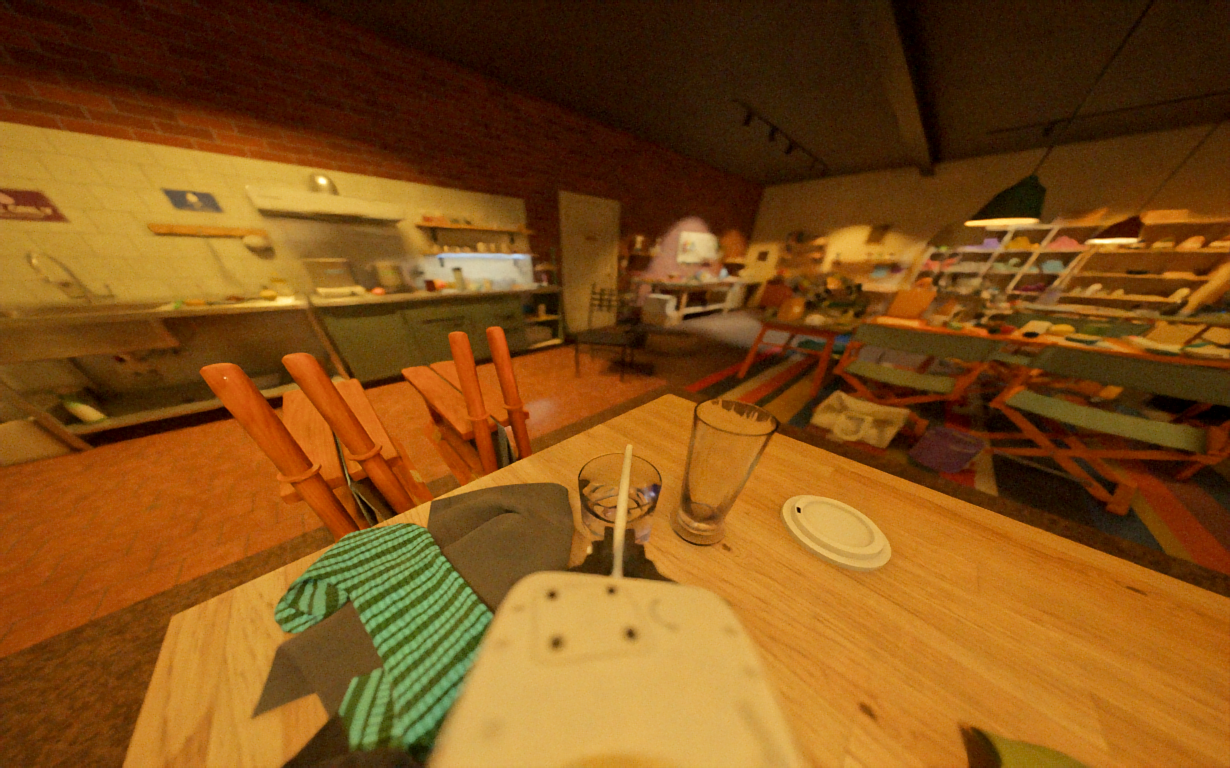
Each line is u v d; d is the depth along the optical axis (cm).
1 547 106.5
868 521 30.7
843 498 35.7
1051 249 381.4
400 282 232.1
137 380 195.2
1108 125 313.5
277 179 196.9
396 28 194.4
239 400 27.2
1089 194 365.0
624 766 6.6
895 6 167.3
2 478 138.6
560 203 330.1
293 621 22.6
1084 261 368.7
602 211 372.1
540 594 12.7
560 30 194.0
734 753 7.1
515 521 27.9
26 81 137.7
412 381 66.0
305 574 23.8
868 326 173.9
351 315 208.4
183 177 174.3
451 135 245.1
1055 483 145.5
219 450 160.6
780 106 284.9
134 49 150.1
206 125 171.9
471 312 261.8
